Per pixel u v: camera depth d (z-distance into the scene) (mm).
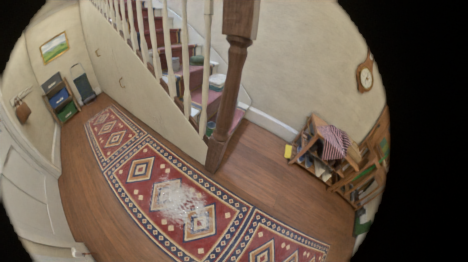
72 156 1012
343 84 325
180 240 592
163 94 714
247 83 1102
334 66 326
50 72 882
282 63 714
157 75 632
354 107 294
